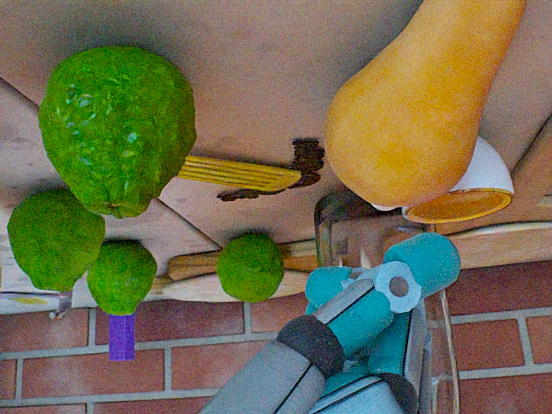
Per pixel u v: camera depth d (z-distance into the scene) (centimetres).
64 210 35.6
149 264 50.4
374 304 17.1
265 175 36.3
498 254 60.4
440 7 18.7
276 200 43.3
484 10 17.8
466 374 74.2
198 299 72.6
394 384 16.0
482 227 50.6
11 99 26.2
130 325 75.4
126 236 50.4
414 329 18.4
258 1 20.6
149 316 85.8
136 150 20.5
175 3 20.4
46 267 35.6
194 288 64.3
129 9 20.6
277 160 35.5
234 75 25.5
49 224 35.1
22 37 21.7
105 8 20.4
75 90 19.8
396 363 16.8
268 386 15.1
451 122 21.0
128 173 20.7
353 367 23.1
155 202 42.2
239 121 30.0
